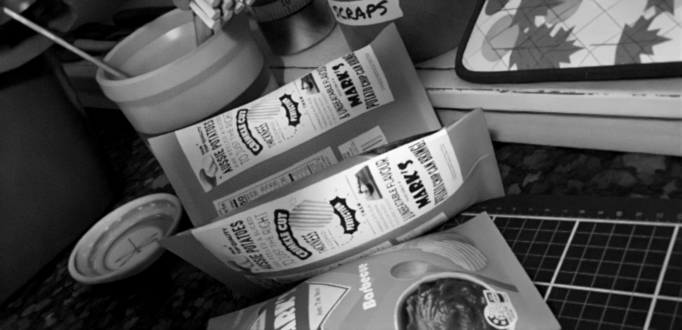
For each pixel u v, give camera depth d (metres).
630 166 0.467
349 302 0.393
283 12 0.637
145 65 0.602
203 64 0.515
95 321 0.571
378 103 0.508
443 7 0.535
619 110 0.439
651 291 0.387
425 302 0.378
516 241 0.450
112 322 0.561
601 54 0.436
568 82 0.460
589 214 0.444
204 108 0.529
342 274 0.417
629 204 0.438
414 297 0.382
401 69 0.522
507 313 0.369
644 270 0.398
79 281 0.582
